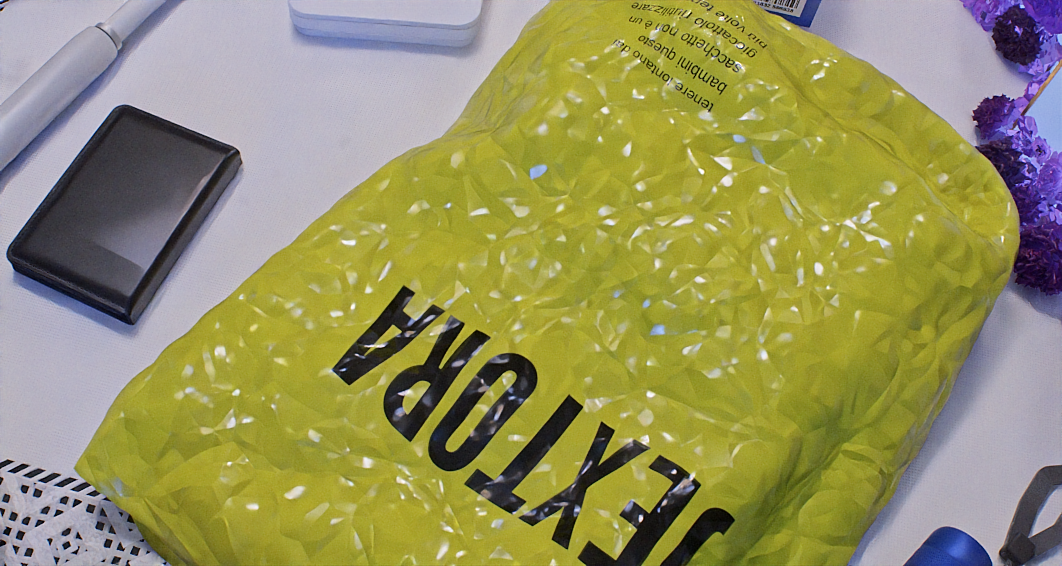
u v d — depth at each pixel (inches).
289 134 21.25
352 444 16.29
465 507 15.86
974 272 18.04
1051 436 19.11
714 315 16.89
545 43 19.86
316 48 22.44
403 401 16.70
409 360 17.14
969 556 16.53
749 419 16.24
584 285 17.53
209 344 16.91
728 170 18.46
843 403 16.75
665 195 17.87
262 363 16.83
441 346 17.26
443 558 15.18
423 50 22.63
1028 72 23.46
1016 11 23.02
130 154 19.90
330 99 21.77
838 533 17.06
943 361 17.85
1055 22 22.00
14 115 19.88
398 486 16.13
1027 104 21.87
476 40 22.88
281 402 16.50
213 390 16.56
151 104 21.39
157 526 16.20
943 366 17.86
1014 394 19.50
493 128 19.37
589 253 17.58
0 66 21.63
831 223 17.96
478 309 17.49
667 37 19.11
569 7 20.43
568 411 16.67
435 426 16.55
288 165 20.87
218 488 15.97
